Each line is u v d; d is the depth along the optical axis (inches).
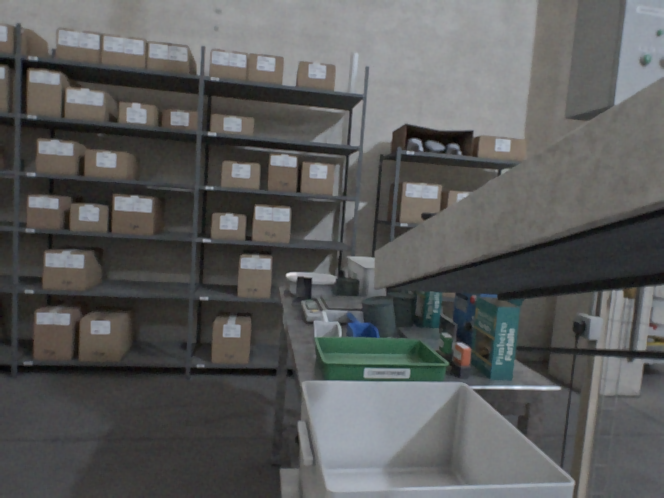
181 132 120.27
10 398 108.64
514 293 24.64
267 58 122.44
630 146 8.58
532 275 17.29
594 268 15.03
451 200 134.23
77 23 133.28
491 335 45.90
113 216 120.13
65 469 82.91
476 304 49.66
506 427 28.31
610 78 47.84
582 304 139.48
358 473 33.10
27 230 116.76
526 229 11.75
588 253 12.34
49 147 116.43
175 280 144.54
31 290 118.27
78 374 125.48
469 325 53.59
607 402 133.08
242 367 128.77
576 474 62.09
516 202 12.28
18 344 131.84
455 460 34.41
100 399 111.52
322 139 147.44
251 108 143.11
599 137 9.39
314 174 127.17
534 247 12.16
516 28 153.91
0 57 112.91
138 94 137.66
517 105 156.58
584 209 9.70
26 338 139.36
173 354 132.94
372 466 33.61
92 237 139.51
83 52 115.63
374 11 146.11
